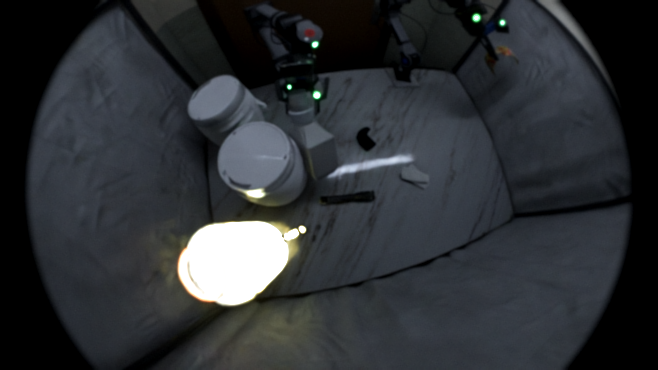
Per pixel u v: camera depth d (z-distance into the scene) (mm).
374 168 650
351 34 854
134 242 239
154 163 353
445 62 851
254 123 386
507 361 72
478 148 676
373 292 470
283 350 261
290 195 482
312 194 631
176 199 441
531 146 459
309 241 603
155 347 155
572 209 264
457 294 308
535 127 404
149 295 231
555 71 190
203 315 371
